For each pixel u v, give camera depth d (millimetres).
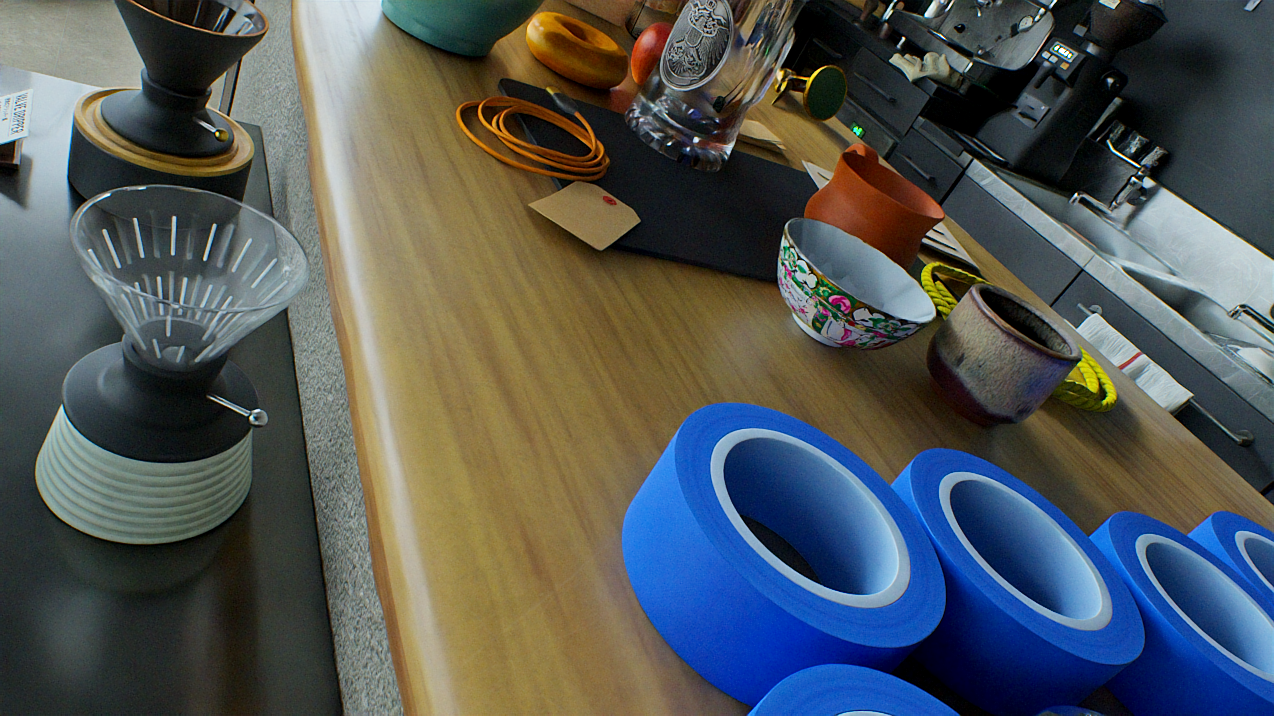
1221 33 2275
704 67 672
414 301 388
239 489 567
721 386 454
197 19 776
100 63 2269
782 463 355
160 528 525
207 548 545
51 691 442
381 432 325
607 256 516
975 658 334
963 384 549
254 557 555
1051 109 2276
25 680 440
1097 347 1810
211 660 491
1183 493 645
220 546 550
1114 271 1853
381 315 371
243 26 776
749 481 360
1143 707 385
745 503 368
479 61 695
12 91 835
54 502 514
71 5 2447
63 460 505
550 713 253
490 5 639
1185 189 2307
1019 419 557
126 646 476
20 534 498
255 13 775
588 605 293
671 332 476
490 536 297
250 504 586
